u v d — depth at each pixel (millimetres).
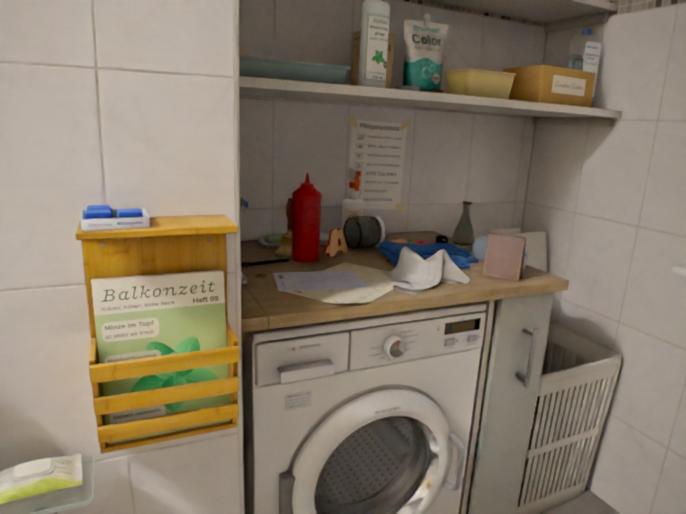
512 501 1480
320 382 1097
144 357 811
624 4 1558
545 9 1623
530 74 1483
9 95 684
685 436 1475
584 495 1784
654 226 1526
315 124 1567
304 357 1059
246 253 1410
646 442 1594
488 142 1866
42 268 758
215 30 776
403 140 1711
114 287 779
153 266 818
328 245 1401
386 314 1136
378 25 1232
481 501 1417
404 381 1199
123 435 786
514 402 1364
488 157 1884
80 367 820
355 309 1039
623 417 1668
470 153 1845
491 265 1290
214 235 848
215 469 977
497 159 1904
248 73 1107
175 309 823
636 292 1597
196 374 851
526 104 1422
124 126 757
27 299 760
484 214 1946
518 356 1322
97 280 770
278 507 1138
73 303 790
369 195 1710
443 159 1801
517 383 1349
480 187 1904
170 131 786
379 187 1718
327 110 1572
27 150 711
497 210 1969
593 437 1699
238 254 886
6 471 763
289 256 1400
